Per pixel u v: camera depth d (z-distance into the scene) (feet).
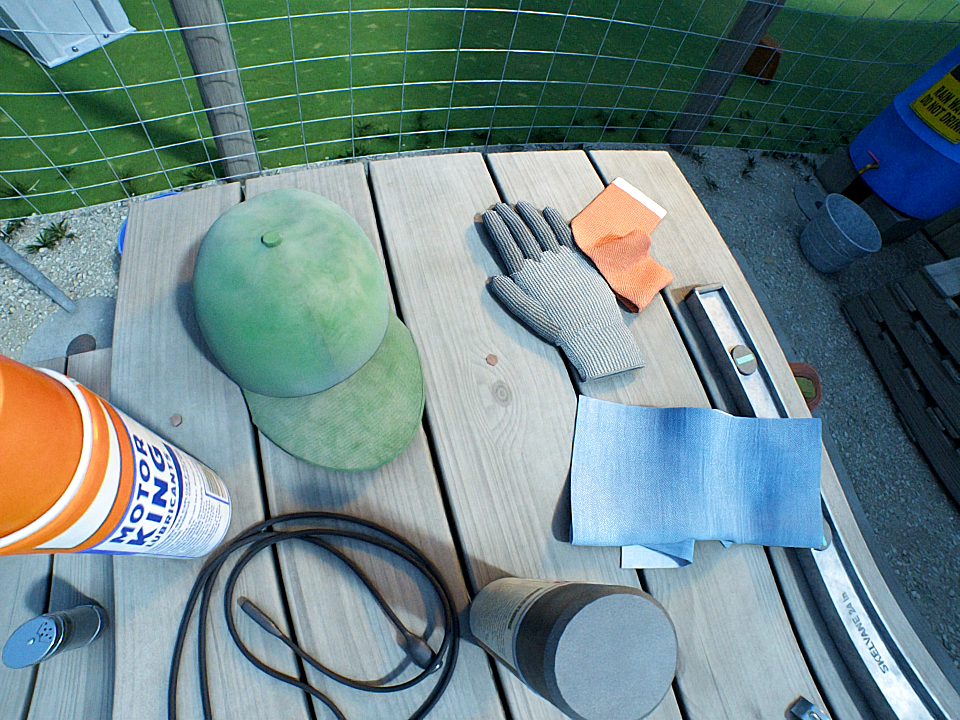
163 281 1.372
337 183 1.652
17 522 0.460
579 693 0.507
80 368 2.137
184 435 1.180
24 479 0.439
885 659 1.133
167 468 0.778
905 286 4.479
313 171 1.663
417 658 0.997
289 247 1.113
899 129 5.190
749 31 4.362
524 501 1.261
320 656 0.997
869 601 1.186
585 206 1.796
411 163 1.750
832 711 1.099
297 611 1.038
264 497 1.194
